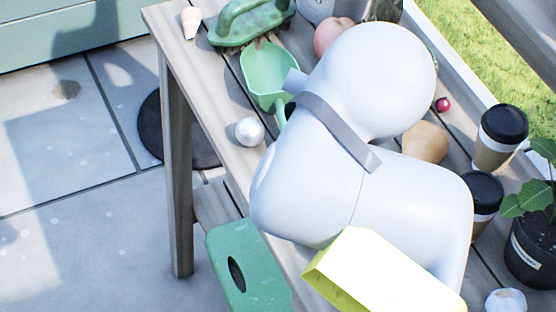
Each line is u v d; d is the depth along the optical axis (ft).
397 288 1.556
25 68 7.693
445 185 1.624
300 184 1.573
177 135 5.010
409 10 6.285
